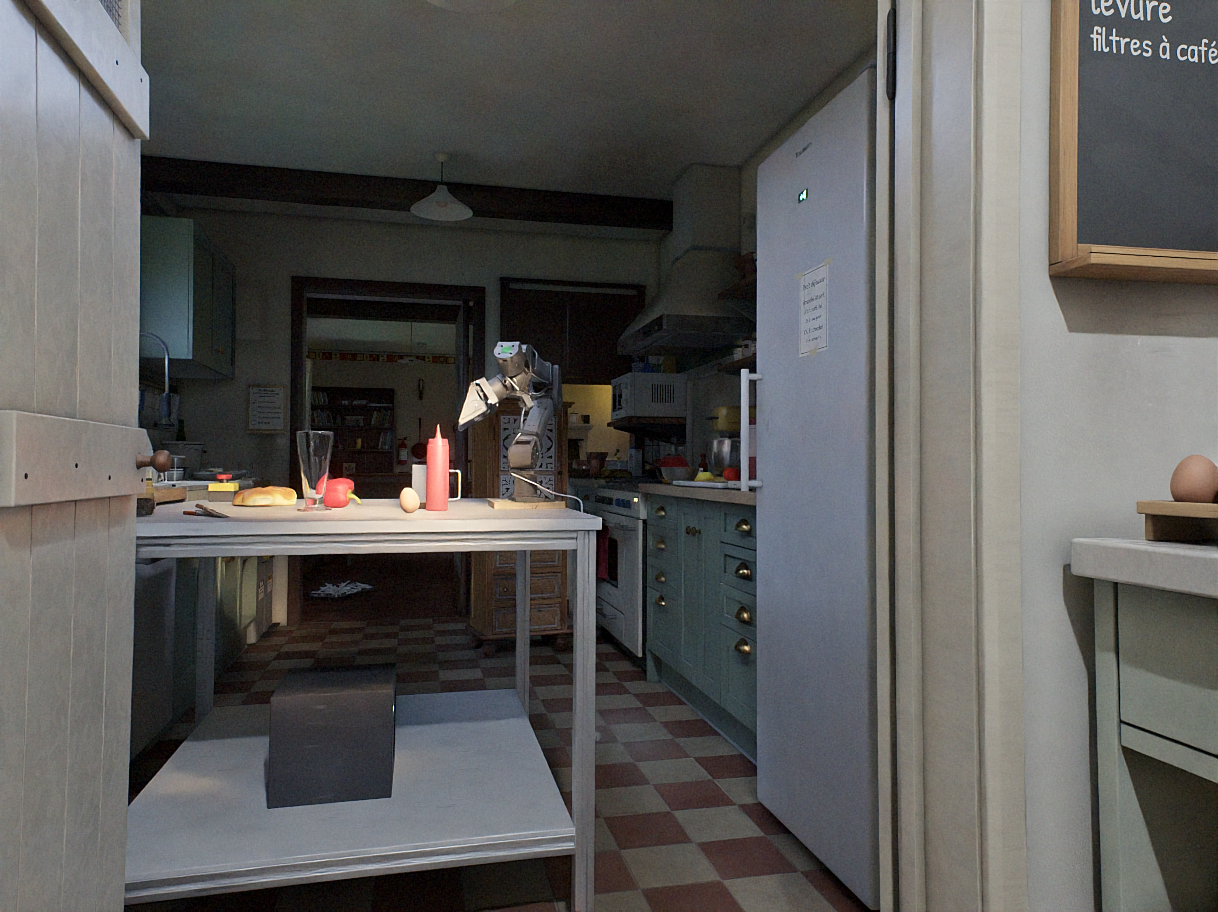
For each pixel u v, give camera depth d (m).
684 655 3.297
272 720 1.824
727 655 2.833
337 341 10.351
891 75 1.068
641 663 4.035
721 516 2.890
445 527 1.665
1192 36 0.970
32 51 0.962
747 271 3.713
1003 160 0.909
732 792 2.515
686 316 3.916
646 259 5.682
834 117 1.956
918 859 0.988
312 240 5.195
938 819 0.965
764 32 2.983
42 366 0.984
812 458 2.040
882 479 1.080
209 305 4.431
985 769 0.895
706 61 3.191
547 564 4.380
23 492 0.892
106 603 1.209
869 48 3.095
